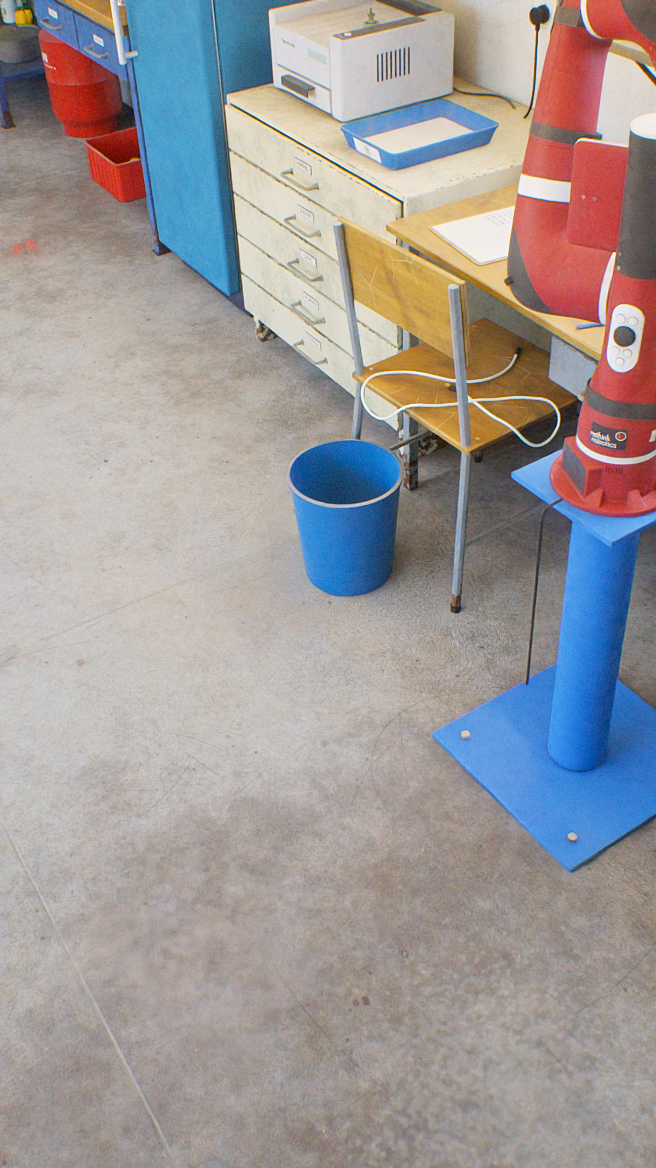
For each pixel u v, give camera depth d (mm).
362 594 2876
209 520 3128
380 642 2745
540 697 2573
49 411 3575
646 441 1888
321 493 2925
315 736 2533
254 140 3287
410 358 2848
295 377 3663
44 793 2446
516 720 2525
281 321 3575
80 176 4979
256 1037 2019
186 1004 2071
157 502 3199
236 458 3342
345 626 2792
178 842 2337
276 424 3466
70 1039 2031
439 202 2828
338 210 3032
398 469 2781
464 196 2858
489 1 3178
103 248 4432
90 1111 1934
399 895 2221
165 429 3472
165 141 3826
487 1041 1995
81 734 2567
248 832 2348
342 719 2567
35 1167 1869
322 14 3295
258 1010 2056
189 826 2365
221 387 3637
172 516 3149
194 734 2553
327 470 2897
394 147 2987
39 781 2472
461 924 2168
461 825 2338
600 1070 1948
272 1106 1927
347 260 2593
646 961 2095
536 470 2043
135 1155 1876
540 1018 2022
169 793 2432
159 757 2507
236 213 3564
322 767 2467
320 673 2677
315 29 3191
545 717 2528
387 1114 1908
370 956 2127
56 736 2566
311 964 2120
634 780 2388
